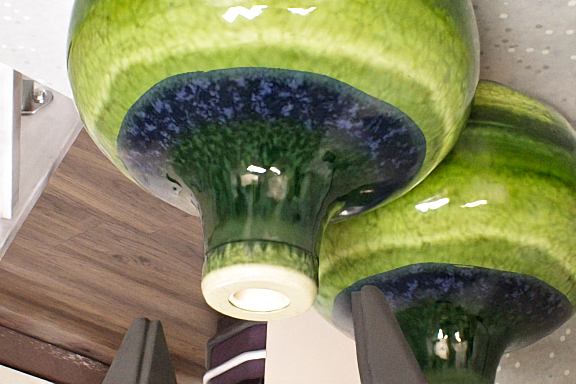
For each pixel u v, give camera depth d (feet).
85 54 0.731
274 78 0.683
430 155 0.762
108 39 0.710
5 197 3.818
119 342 9.670
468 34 0.740
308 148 0.712
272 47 0.676
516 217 0.878
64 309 9.132
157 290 8.739
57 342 9.741
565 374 1.142
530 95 0.952
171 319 9.200
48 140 4.121
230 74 0.683
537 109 0.934
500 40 0.942
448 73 0.724
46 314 9.236
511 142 0.891
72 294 8.876
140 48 0.697
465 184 0.874
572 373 1.137
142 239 8.025
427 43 0.705
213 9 0.675
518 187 0.879
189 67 0.687
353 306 0.403
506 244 0.880
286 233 0.706
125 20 0.699
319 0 0.673
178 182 0.753
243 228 0.704
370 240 0.896
